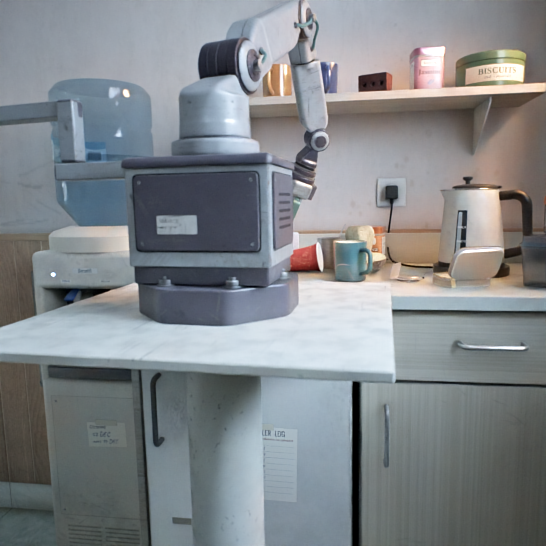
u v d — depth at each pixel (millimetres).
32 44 1587
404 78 1442
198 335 591
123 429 1354
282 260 703
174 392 1108
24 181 1655
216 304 629
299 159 1108
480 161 1443
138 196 653
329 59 1464
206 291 630
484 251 1016
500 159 1435
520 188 1438
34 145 1632
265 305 657
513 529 1048
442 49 1282
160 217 650
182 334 597
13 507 1826
